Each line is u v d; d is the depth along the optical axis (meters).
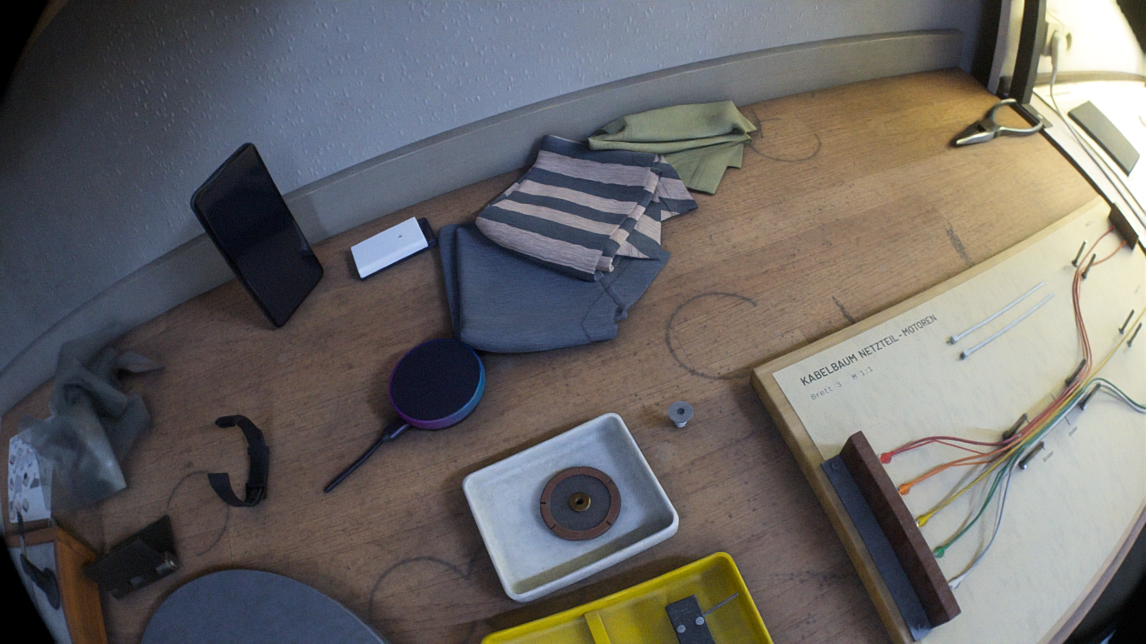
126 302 0.498
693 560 0.329
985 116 0.577
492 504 0.365
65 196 0.389
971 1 0.589
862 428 0.346
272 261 0.457
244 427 0.394
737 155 0.552
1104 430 0.295
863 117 0.583
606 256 0.463
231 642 0.291
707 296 0.453
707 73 0.565
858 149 0.548
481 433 0.403
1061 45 0.495
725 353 0.418
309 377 0.451
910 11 0.586
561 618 0.301
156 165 0.431
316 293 0.511
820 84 0.619
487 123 0.536
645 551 0.337
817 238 0.477
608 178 0.535
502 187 0.567
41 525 0.361
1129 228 0.389
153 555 0.317
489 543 0.334
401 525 0.364
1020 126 0.563
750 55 0.571
